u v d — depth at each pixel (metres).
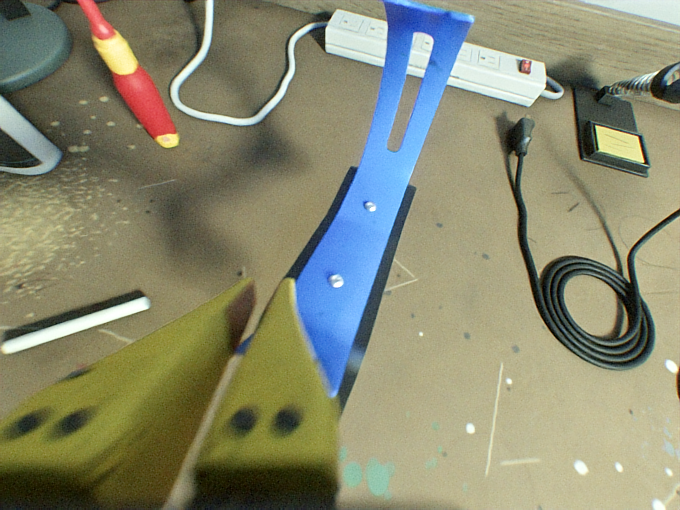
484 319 0.276
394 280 0.285
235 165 0.329
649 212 0.352
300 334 0.072
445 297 0.282
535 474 0.225
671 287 0.309
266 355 0.063
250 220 0.300
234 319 0.094
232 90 0.381
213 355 0.081
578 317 0.285
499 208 0.335
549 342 0.271
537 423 0.241
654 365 0.270
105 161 0.316
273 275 0.277
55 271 0.261
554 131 0.401
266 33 0.442
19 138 0.268
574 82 0.451
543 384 0.255
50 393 0.051
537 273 0.302
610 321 0.286
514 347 0.266
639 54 0.400
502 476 0.223
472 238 0.314
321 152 0.348
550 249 0.316
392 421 0.232
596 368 0.265
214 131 0.348
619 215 0.346
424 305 0.277
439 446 0.227
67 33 0.384
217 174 0.322
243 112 0.366
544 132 0.398
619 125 0.413
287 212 0.308
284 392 0.051
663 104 0.443
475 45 0.416
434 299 0.280
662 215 0.351
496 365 0.258
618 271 0.312
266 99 0.380
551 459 0.230
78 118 0.339
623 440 0.241
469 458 0.226
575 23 0.391
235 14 0.456
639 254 0.324
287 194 0.318
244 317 0.104
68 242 0.273
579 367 0.264
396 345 0.258
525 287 0.294
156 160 0.323
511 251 0.311
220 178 0.320
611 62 0.417
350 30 0.407
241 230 0.294
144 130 0.340
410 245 0.304
